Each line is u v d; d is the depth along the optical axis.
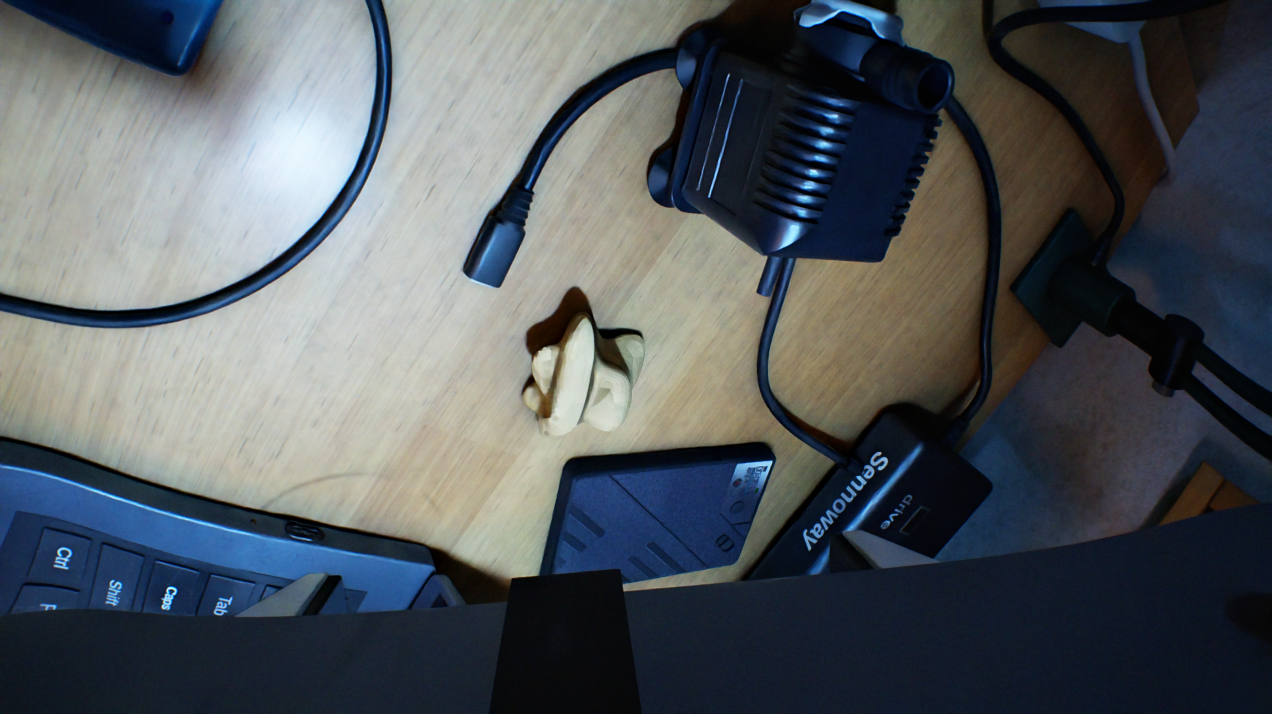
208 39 0.158
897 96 0.169
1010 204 0.310
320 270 0.201
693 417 0.294
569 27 0.196
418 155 0.197
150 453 0.204
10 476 0.174
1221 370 0.268
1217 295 0.338
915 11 0.239
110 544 0.198
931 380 0.350
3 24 0.140
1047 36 0.270
